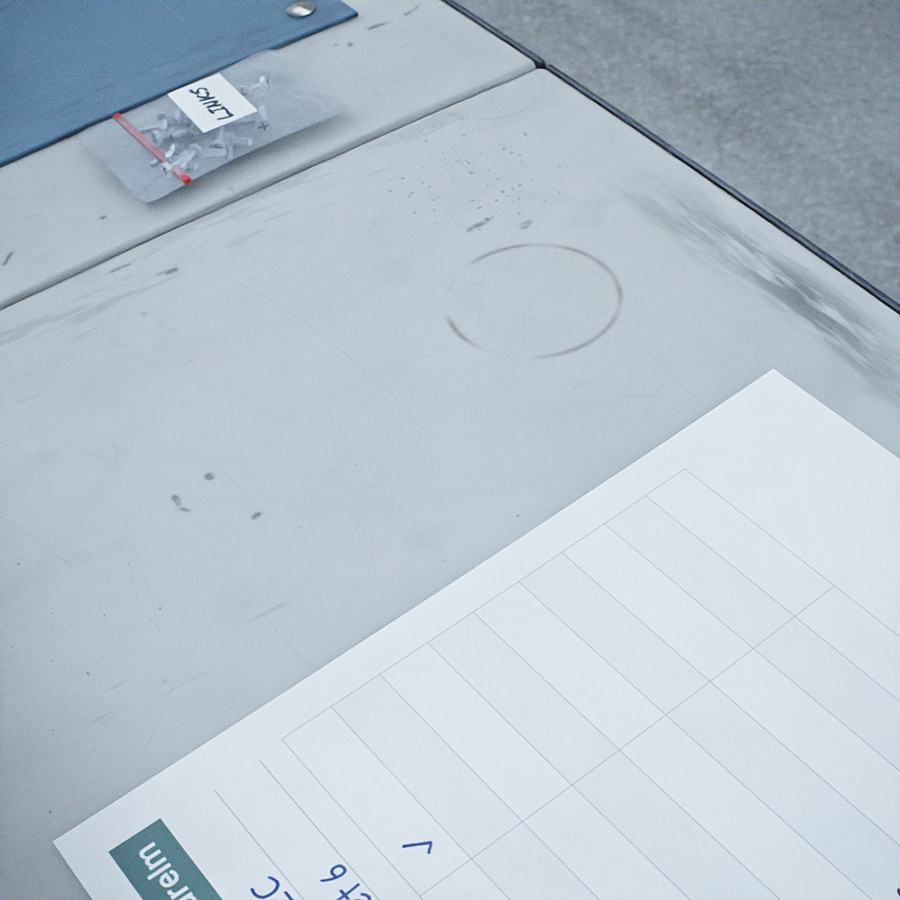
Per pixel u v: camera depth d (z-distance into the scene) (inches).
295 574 18.59
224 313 22.19
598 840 15.65
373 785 16.35
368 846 15.83
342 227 23.40
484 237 22.94
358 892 15.45
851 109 86.47
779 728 16.41
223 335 21.85
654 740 16.45
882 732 16.24
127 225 23.94
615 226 22.87
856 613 17.41
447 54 26.75
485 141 24.72
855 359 20.44
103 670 17.78
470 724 16.81
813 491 18.78
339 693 17.25
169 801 16.40
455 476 19.53
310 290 22.39
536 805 16.01
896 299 74.53
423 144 24.81
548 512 18.97
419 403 20.52
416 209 23.57
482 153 24.49
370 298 22.15
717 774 16.08
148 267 23.13
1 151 25.64
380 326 21.69
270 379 21.10
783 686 16.79
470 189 23.82
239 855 15.86
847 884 15.00
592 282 22.00
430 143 24.81
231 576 18.65
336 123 25.47
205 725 17.12
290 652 17.76
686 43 92.75
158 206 24.23
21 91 27.00
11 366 21.78
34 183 25.05
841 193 80.90
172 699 17.41
